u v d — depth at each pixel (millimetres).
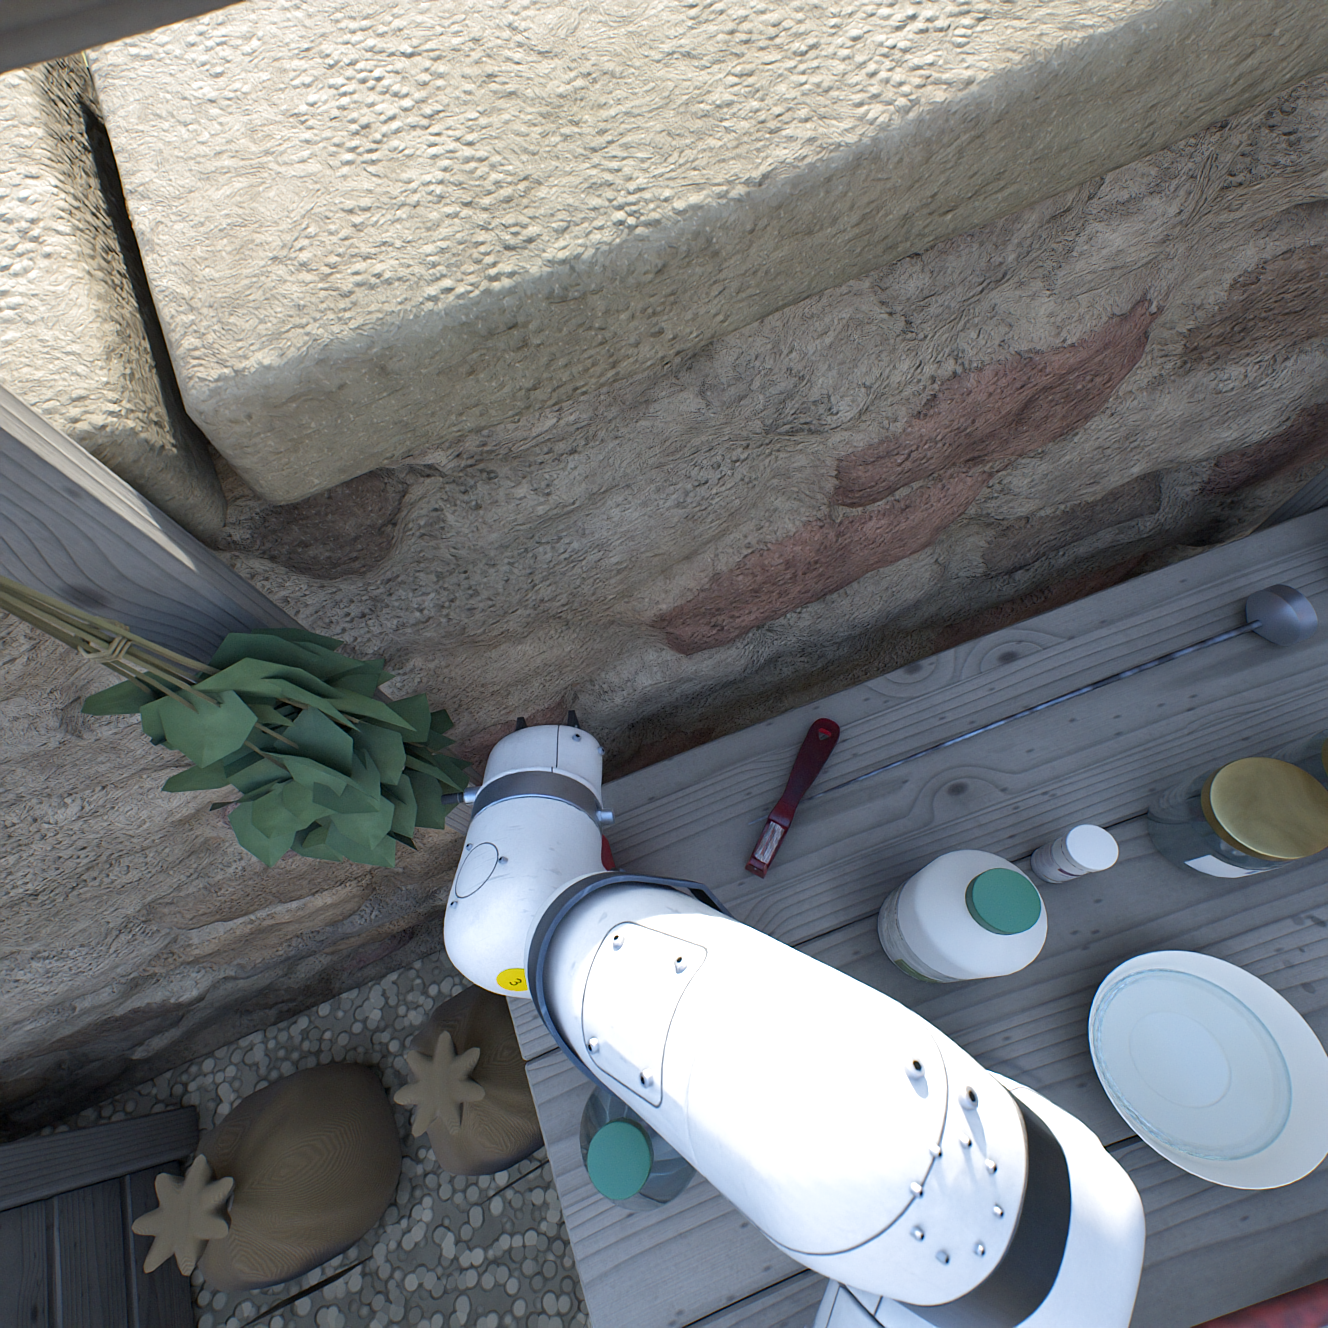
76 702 561
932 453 622
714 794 828
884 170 355
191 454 380
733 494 614
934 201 381
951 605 987
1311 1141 654
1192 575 863
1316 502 879
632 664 834
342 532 484
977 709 834
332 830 502
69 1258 1239
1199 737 805
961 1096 255
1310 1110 666
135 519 334
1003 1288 257
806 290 397
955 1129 251
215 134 388
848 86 356
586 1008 333
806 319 485
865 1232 242
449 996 1559
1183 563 868
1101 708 823
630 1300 693
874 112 350
